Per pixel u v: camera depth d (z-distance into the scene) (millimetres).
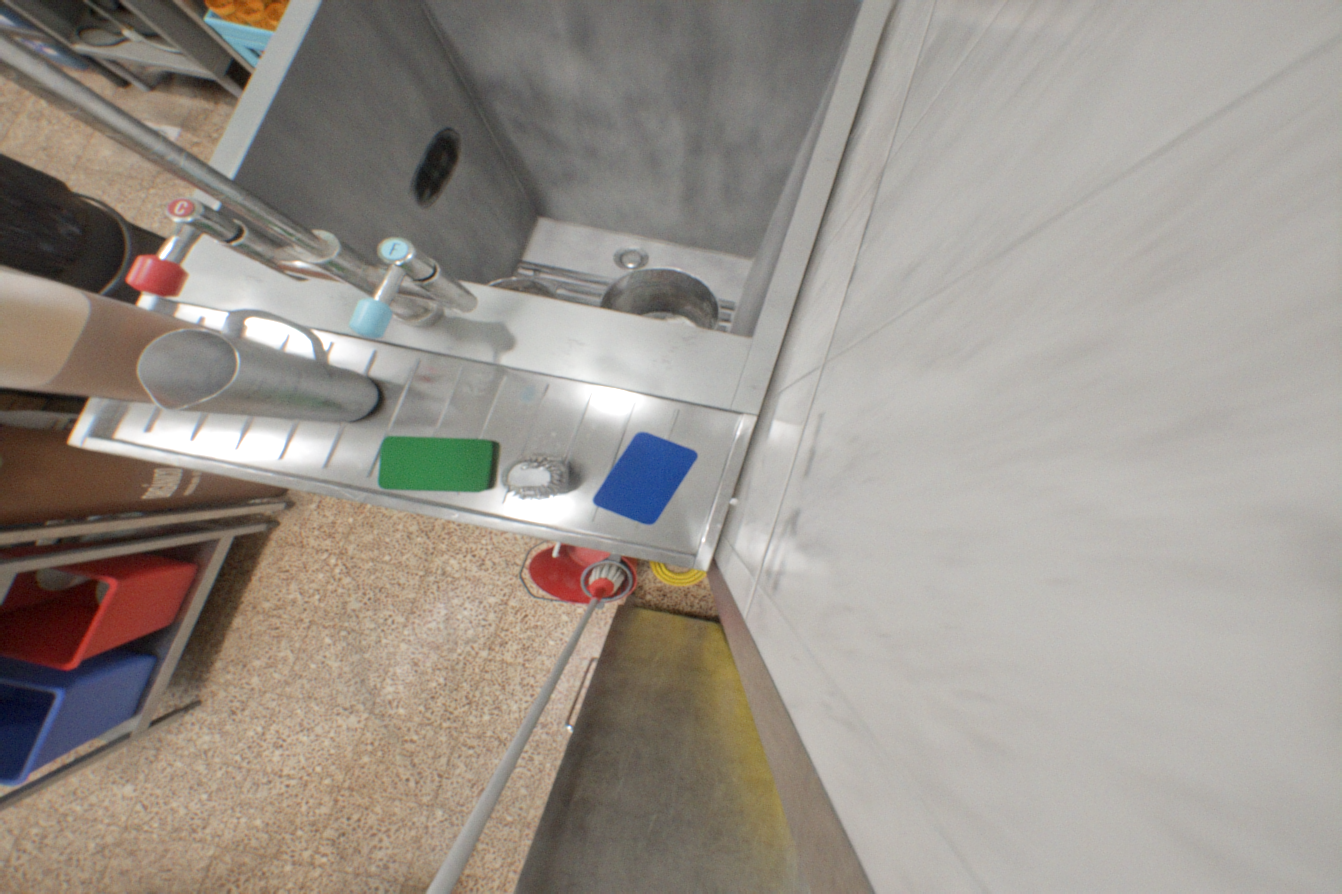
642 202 733
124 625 860
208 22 965
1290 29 57
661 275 616
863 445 142
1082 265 77
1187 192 63
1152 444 56
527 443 334
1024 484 74
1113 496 59
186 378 245
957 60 177
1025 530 71
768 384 368
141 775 1066
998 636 69
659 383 331
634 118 554
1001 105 127
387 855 1055
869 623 105
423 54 478
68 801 1057
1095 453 63
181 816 1057
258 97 352
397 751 1082
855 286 212
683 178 651
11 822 1050
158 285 215
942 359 112
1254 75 59
